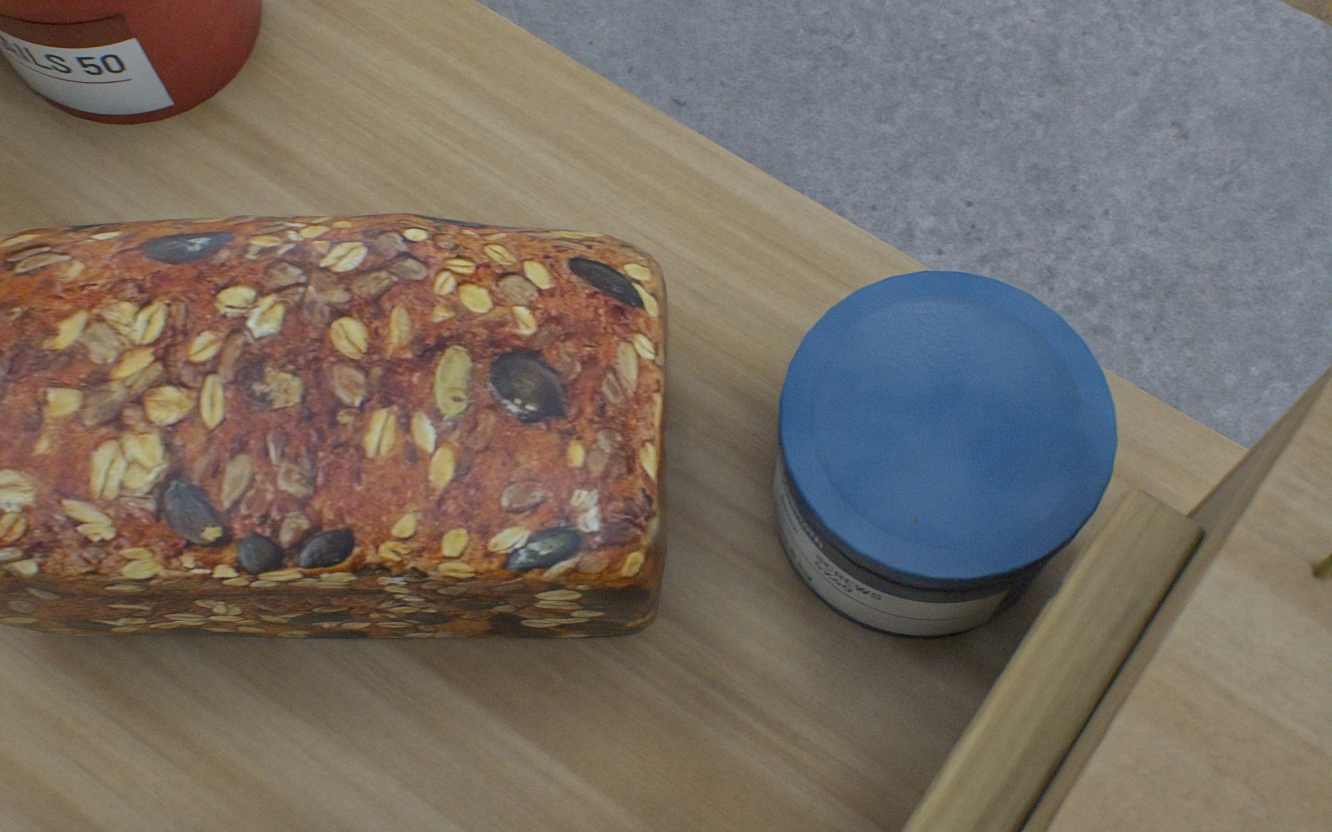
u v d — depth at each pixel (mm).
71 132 681
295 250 525
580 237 549
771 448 623
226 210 666
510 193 667
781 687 590
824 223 658
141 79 654
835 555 540
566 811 576
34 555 501
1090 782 352
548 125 678
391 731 587
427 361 508
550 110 680
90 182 672
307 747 586
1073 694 403
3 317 516
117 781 584
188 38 650
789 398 534
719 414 629
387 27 697
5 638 604
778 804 575
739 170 668
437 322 512
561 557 499
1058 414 532
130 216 666
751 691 589
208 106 684
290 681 595
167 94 668
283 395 502
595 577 504
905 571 512
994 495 522
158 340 512
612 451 506
